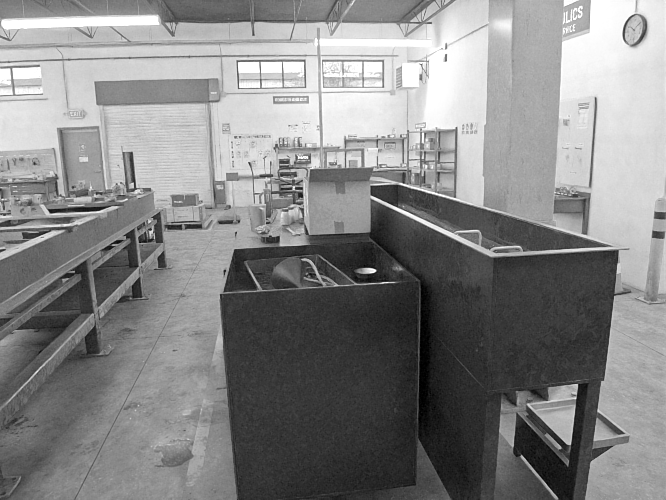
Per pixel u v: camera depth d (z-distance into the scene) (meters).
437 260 1.808
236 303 1.773
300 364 1.859
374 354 1.896
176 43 11.096
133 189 6.088
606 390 2.952
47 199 11.100
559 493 1.709
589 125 5.495
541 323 1.417
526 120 2.609
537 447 1.853
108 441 2.554
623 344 3.612
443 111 10.111
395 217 2.363
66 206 4.659
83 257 3.518
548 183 2.703
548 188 2.710
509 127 2.607
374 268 2.542
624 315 4.211
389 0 10.001
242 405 1.860
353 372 1.899
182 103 11.716
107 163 11.669
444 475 1.844
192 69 11.609
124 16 7.538
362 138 12.194
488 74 2.801
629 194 4.992
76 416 2.799
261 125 12.120
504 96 2.632
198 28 11.436
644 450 2.350
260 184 12.418
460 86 9.166
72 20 7.434
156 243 6.152
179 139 11.856
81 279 3.515
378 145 12.649
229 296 1.764
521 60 2.537
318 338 1.848
